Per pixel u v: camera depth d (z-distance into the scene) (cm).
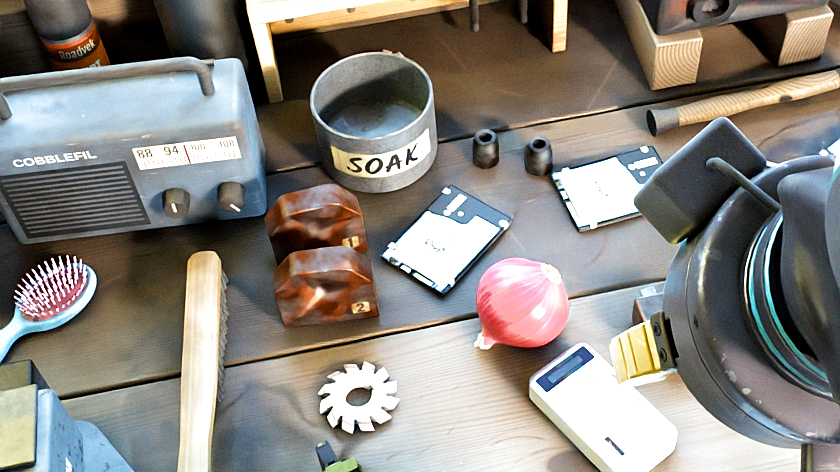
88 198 97.0
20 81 91.0
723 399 34.4
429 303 95.0
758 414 32.8
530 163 102.2
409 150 99.5
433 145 103.2
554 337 88.9
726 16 102.9
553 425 87.3
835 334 27.9
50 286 96.4
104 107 94.0
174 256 99.7
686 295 34.4
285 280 89.3
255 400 90.1
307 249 96.4
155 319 95.6
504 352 91.6
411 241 98.4
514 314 86.4
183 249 100.1
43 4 97.5
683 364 36.1
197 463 82.2
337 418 87.8
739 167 34.7
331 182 104.0
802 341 30.7
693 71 107.7
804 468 33.8
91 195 96.7
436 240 98.3
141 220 100.0
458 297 95.2
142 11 110.0
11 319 96.4
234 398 90.4
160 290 97.5
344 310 93.1
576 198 100.3
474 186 102.7
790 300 29.3
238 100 93.9
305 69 113.6
